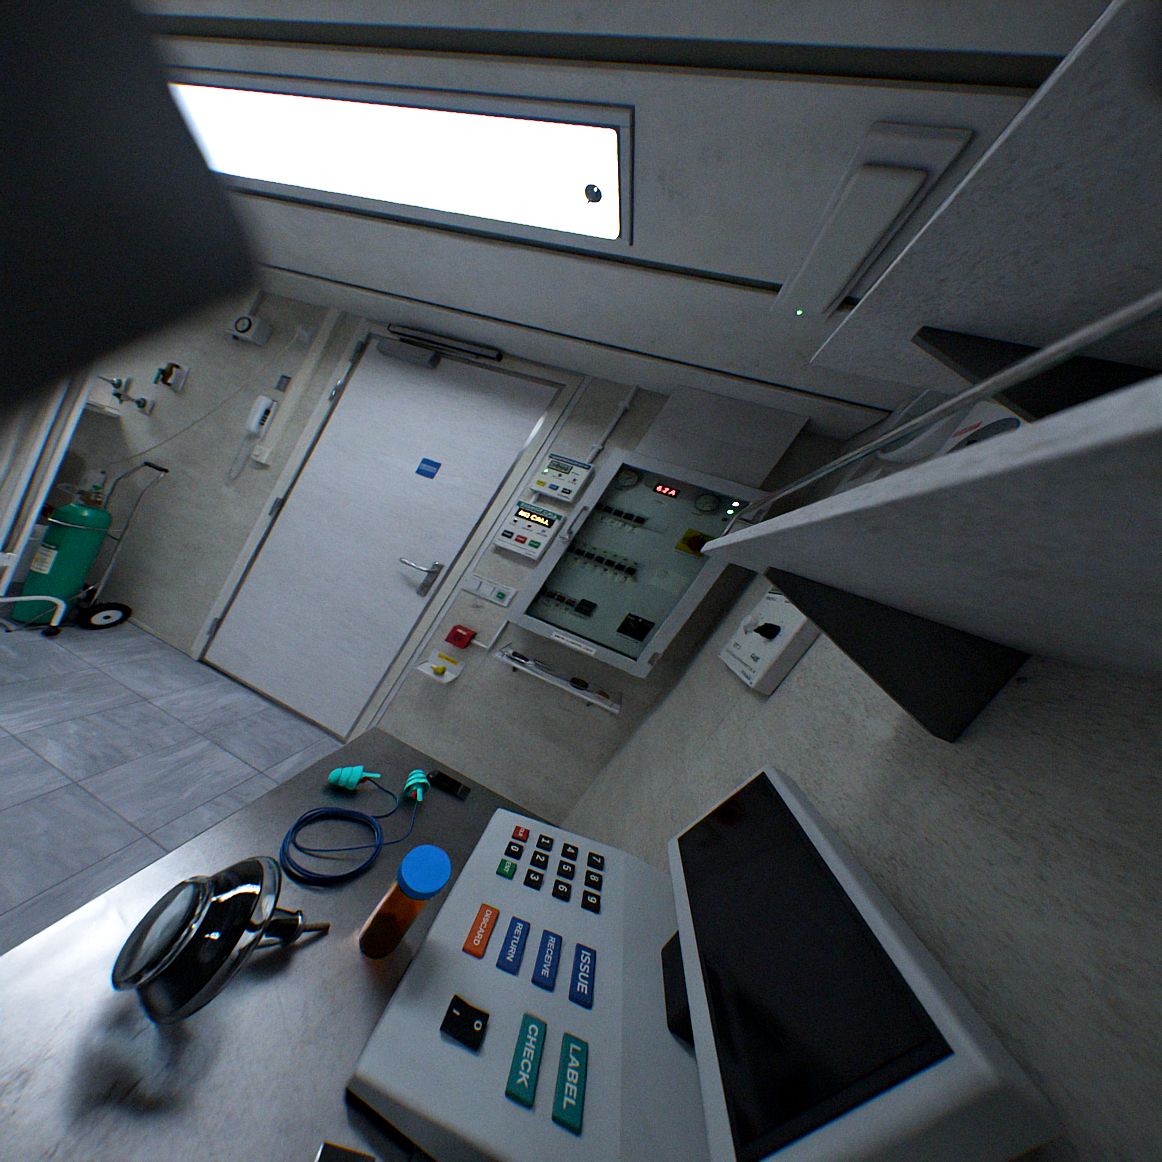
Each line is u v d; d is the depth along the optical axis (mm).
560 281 864
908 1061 164
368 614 1471
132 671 1470
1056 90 177
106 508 1588
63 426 1209
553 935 310
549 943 302
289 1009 242
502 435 1335
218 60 636
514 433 1325
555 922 324
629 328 941
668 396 1204
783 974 226
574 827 1135
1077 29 323
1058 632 204
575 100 507
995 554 130
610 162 553
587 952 301
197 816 1030
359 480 1476
